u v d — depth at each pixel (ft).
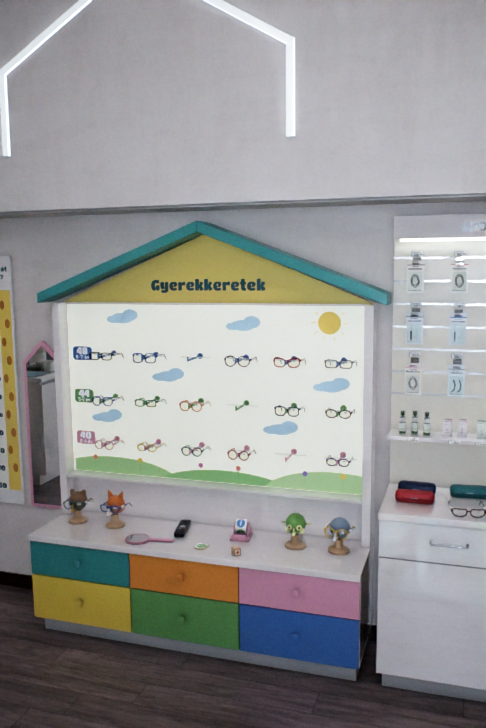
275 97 9.196
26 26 10.149
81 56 9.951
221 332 11.095
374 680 10.138
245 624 10.324
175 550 10.581
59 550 11.156
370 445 10.348
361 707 9.525
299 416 10.894
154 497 11.878
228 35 9.271
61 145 10.240
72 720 9.321
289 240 10.733
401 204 10.157
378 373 10.599
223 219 11.008
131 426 11.822
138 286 11.463
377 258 10.368
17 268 12.277
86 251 11.818
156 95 9.691
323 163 9.125
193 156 9.650
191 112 9.572
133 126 9.857
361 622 9.963
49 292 11.537
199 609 10.526
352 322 10.439
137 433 11.806
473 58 8.407
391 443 10.613
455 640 9.391
